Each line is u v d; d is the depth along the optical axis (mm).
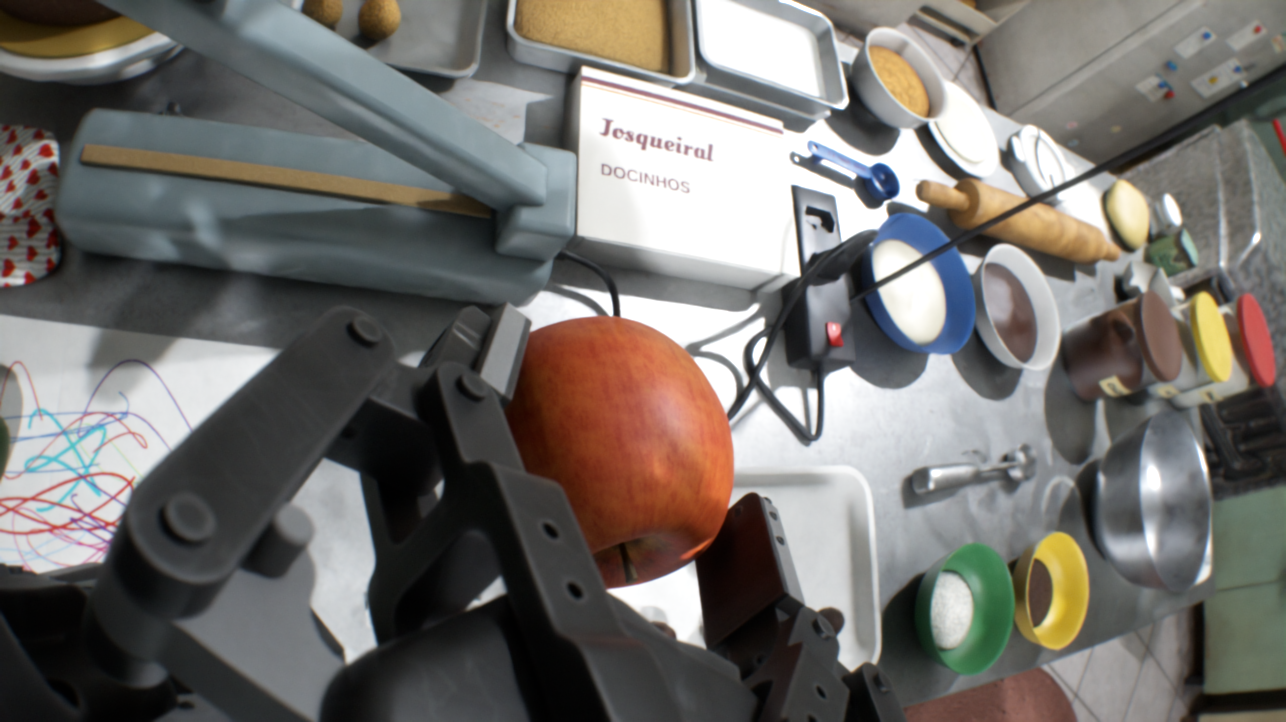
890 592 594
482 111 563
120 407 389
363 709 59
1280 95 2257
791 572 149
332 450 104
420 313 497
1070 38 2090
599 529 139
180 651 56
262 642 61
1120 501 670
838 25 2205
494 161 391
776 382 605
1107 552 692
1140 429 695
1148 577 646
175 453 61
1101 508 699
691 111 597
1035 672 1276
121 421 387
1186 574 687
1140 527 637
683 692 92
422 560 95
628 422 143
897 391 661
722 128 606
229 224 387
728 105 676
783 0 703
